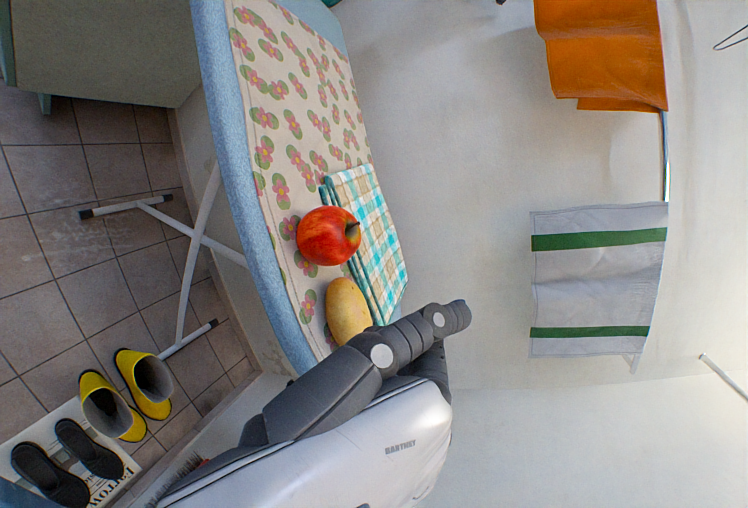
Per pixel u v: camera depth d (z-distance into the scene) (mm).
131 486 463
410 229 565
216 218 748
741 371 357
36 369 295
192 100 554
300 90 233
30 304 292
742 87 163
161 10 225
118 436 311
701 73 189
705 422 319
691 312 387
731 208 261
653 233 298
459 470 483
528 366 620
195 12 105
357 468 80
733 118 194
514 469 445
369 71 415
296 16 201
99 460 375
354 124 366
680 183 299
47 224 318
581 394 564
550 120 360
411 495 107
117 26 204
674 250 359
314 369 108
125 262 547
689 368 436
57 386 337
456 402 682
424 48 361
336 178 291
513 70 335
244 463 69
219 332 907
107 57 248
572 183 401
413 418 101
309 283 262
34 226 290
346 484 76
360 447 84
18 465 213
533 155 405
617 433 419
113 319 510
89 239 431
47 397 310
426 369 138
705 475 238
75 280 400
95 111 368
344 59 326
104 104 385
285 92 210
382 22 348
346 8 343
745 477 192
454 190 493
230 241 771
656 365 477
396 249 472
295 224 242
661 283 400
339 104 319
